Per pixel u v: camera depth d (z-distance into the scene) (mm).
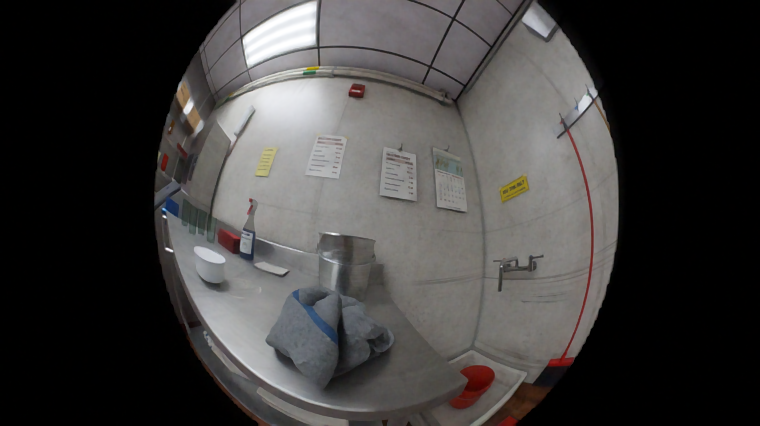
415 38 729
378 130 886
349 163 772
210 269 74
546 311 183
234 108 624
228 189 506
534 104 352
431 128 1025
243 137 618
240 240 393
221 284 101
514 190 628
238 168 564
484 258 827
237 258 310
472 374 329
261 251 498
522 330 290
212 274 76
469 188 954
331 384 66
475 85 929
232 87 550
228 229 437
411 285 673
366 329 134
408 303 642
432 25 560
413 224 766
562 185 249
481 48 590
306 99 835
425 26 588
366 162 799
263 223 559
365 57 954
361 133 848
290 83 856
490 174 862
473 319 684
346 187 732
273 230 570
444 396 51
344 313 146
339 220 679
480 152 974
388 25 626
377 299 412
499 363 283
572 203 171
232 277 167
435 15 449
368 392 66
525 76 326
